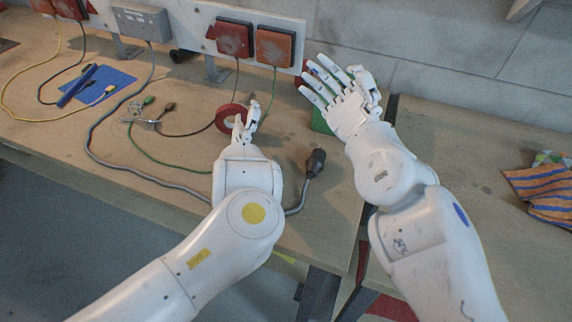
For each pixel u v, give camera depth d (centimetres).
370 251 55.6
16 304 128.1
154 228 155.6
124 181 64.8
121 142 72.8
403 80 87.7
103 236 151.5
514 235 58.5
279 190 42.0
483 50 74.3
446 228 29.5
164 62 98.0
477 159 72.4
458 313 27.5
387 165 35.4
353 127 45.0
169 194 62.9
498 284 51.9
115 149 71.1
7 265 139.5
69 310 127.5
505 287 51.6
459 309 27.5
